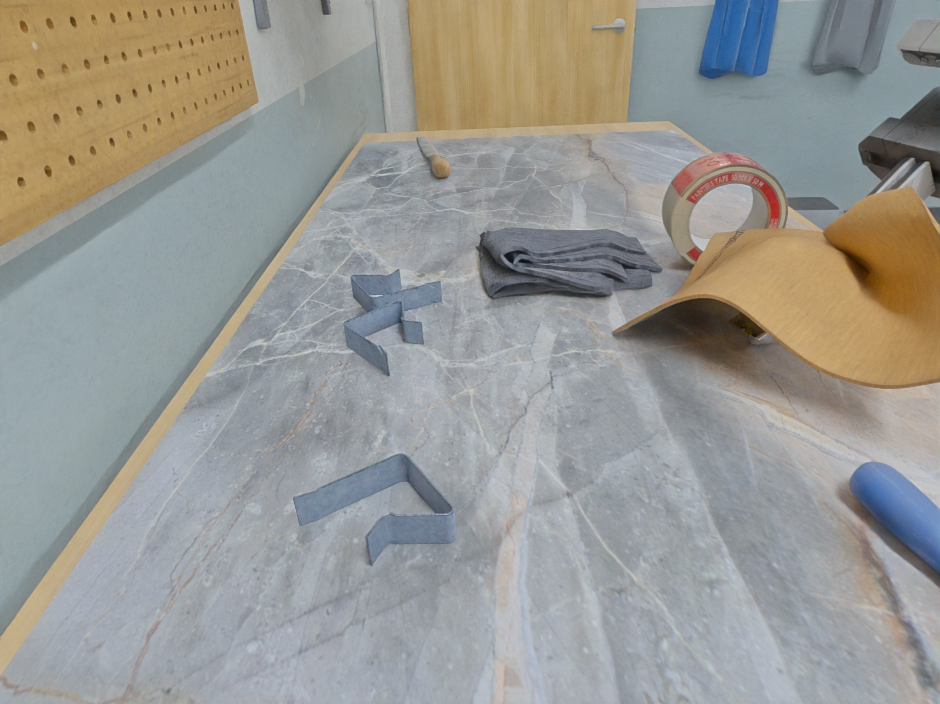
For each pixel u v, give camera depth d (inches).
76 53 15.59
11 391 14.13
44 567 14.98
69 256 16.26
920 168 19.41
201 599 13.01
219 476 16.31
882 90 113.16
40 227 15.23
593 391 18.95
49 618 12.76
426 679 11.31
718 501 14.81
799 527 14.03
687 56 110.46
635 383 19.23
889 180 19.92
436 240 30.66
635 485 15.39
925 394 18.13
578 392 18.94
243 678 11.47
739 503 14.73
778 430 17.00
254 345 22.28
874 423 17.09
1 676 11.70
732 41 106.62
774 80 112.39
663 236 29.88
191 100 21.77
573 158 43.46
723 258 23.11
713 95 113.71
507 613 12.43
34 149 14.01
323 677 11.43
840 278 18.78
